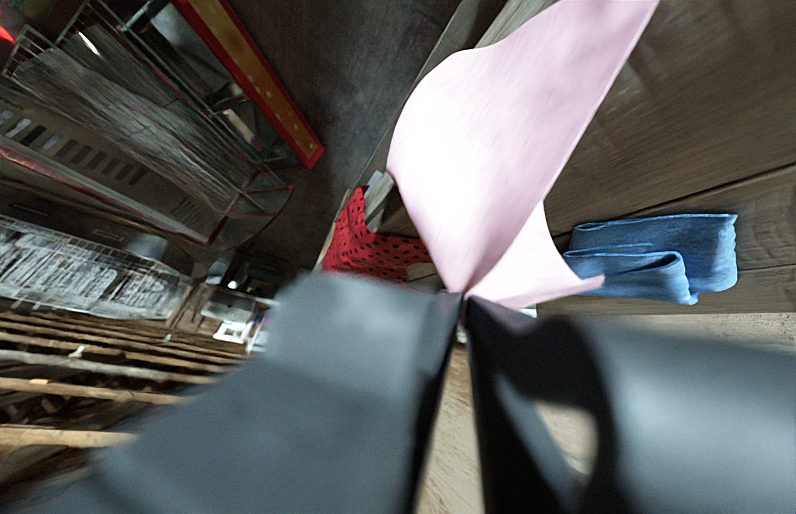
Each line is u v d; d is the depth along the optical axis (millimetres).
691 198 128
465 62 136
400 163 124
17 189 886
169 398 3051
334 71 828
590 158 119
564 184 138
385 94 861
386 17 661
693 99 88
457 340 660
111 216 944
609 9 74
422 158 119
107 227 982
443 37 464
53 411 4805
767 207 122
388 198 244
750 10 67
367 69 797
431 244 103
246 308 2391
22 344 4590
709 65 79
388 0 628
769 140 95
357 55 765
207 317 9866
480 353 63
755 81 80
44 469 2748
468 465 442
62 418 4603
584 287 68
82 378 6111
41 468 2740
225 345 8920
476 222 97
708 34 73
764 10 67
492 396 52
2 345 4996
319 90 906
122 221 969
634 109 96
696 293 200
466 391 511
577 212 156
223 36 710
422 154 120
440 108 129
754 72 78
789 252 146
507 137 99
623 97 93
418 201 112
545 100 88
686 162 110
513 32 114
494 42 137
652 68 83
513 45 111
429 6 620
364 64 785
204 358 5926
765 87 81
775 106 85
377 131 1017
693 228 140
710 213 133
